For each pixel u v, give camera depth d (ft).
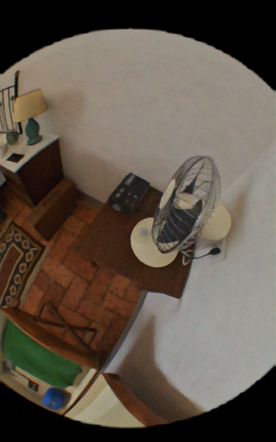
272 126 0.400
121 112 1.367
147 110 1.230
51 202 2.529
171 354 0.928
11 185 2.325
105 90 1.072
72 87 1.030
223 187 1.654
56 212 2.822
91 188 3.210
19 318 0.892
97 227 1.693
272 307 0.329
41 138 1.813
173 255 1.699
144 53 0.396
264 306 0.409
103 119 1.545
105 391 0.547
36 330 0.927
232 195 1.449
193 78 0.568
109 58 0.525
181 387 0.400
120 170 2.368
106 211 1.816
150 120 1.351
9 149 1.626
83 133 1.881
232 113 0.712
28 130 1.420
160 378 0.687
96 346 2.296
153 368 0.920
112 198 1.688
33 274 2.672
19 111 0.879
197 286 1.395
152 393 0.504
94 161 2.406
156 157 1.839
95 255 1.543
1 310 0.737
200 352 0.654
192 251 1.868
